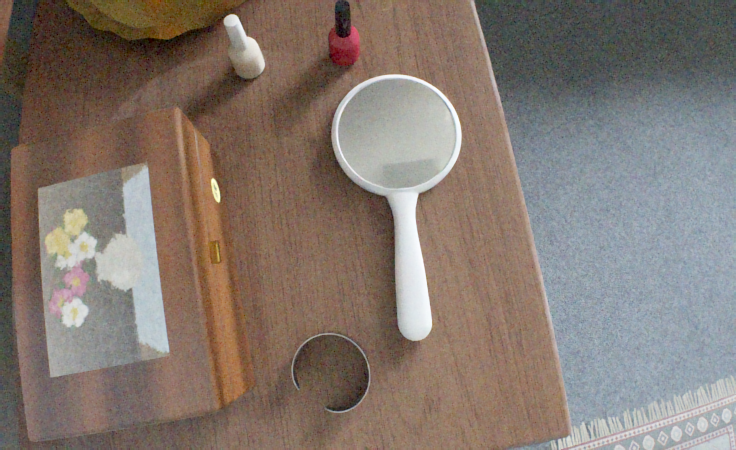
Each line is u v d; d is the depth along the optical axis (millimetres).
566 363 1122
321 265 348
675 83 1315
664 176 1243
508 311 342
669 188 1234
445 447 319
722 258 1190
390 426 322
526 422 324
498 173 367
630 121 1280
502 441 320
